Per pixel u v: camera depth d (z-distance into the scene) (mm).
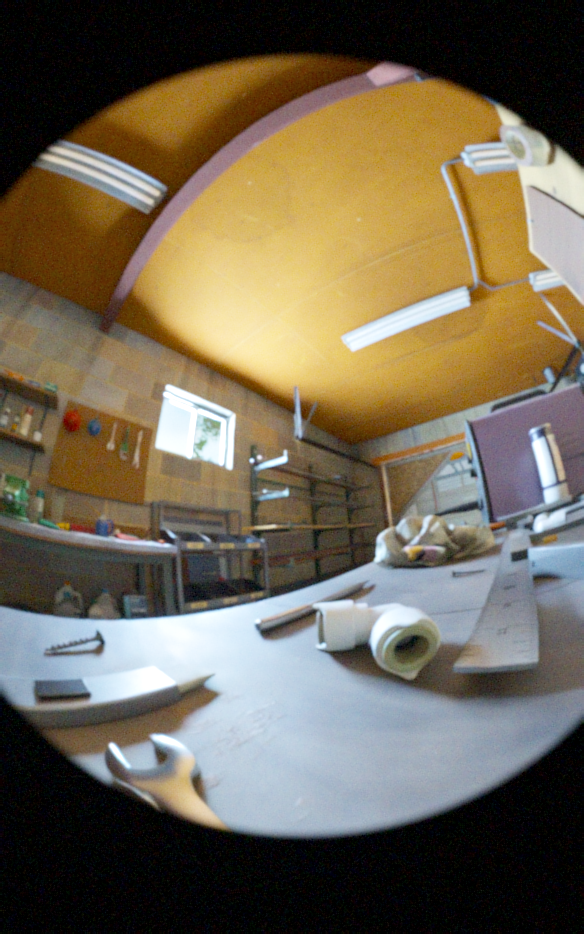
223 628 108
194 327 1798
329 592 199
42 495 805
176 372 2002
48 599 640
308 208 957
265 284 1507
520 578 80
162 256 1099
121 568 1177
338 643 76
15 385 669
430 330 1955
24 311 709
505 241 882
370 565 339
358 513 4174
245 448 2516
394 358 2379
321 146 546
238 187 769
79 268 877
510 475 457
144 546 919
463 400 3218
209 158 539
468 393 3023
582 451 320
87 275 969
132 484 1429
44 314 887
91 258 861
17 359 727
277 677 60
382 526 3971
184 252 1123
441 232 1007
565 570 64
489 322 1726
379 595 166
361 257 1306
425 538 263
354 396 3085
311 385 2811
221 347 2088
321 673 62
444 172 555
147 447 1602
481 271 1222
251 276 1424
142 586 1202
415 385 2862
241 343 2077
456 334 1962
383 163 616
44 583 665
